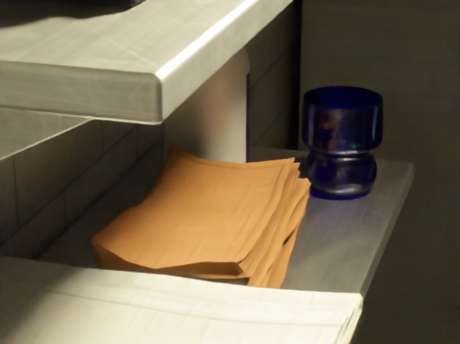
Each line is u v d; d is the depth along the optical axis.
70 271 0.954
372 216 1.203
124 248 0.982
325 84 2.015
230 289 0.921
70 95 0.488
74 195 1.187
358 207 1.224
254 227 1.035
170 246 1.007
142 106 0.480
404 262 2.087
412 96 1.981
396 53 1.963
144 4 0.587
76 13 0.569
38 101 0.493
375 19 1.953
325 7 1.970
